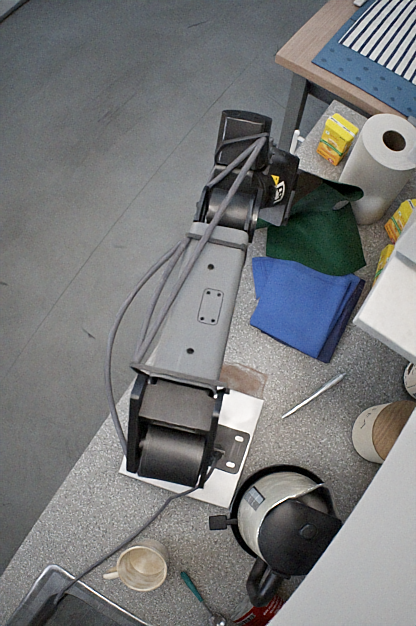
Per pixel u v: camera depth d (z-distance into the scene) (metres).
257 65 2.125
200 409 0.449
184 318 0.477
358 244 0.940
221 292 0.491
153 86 2.096
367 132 0.763
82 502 0.856
